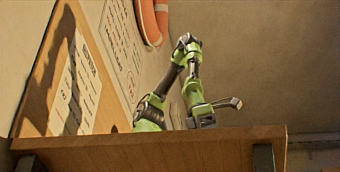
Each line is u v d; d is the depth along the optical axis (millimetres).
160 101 1339
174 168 978
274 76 3732
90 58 1532
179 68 1334
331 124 4217
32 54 1127
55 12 1264
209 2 3157
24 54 1085
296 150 4262
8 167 975
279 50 3488
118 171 1005
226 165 953
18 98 1041
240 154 914
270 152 860
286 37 3374
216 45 3490
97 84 1588
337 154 4153
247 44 3459
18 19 1066
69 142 942
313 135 4337
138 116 1324
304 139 4326
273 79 3763
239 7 3175
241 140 872
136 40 2293
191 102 1178
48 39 1202
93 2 1645
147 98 1348
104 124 1638
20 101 1049
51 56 1214
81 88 1425
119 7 2000
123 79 1983
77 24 1426
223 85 3868
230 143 884
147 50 2569
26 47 1097
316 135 4330
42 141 958
